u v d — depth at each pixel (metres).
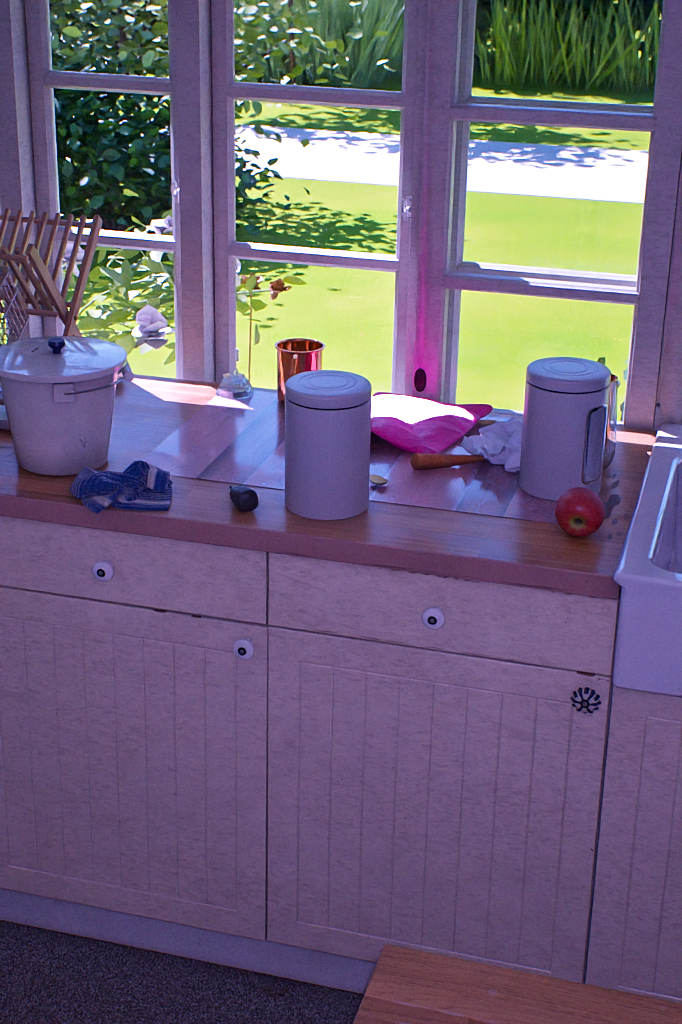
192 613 2.379
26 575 2.436
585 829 2.325
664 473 2.471
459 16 2.557
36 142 2.922
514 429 2.591
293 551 2.277
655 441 2.609
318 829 2.458
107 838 2.581
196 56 2.724
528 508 2.366
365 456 2.309
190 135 2.778
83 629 2.446
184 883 2.571
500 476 2.485
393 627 2.291
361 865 2.461
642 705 2.224
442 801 2.376
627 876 2.332
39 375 2.356
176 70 2.798
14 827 2.627
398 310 2.845
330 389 2.264
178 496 2.388
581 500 2.237
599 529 2.301
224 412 2.741
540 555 2.212
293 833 2.474
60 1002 2.592
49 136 2.915
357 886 2.477
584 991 1.880
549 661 2.241
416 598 2.263
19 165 2.890
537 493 2.404
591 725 2.260
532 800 2.332
